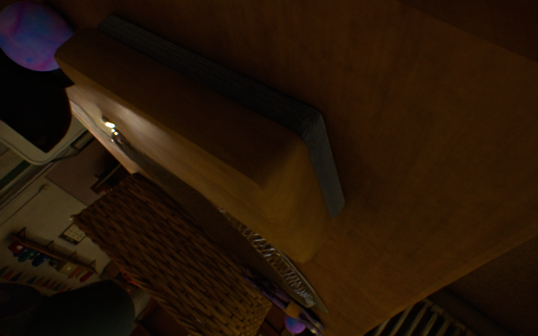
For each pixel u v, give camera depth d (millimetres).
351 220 185
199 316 625
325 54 103
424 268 171
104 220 700
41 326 82
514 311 2047
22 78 320
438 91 88
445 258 150
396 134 110
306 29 101
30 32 227
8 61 317
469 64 77
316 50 105
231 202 157
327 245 248
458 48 76
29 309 80
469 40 75
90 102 459
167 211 707
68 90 503
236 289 651
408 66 88
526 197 96
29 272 6229
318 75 113
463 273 152
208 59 154
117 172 6445
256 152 119
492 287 2001
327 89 115
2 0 333
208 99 136
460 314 2349
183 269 655
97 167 6028
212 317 629
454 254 142
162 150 171
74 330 85
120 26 177
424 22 78
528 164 87
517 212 102
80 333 86
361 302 309
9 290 86
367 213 166
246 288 656
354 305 337
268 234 156
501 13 74
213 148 125
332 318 496
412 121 101
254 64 133
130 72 155
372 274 230
